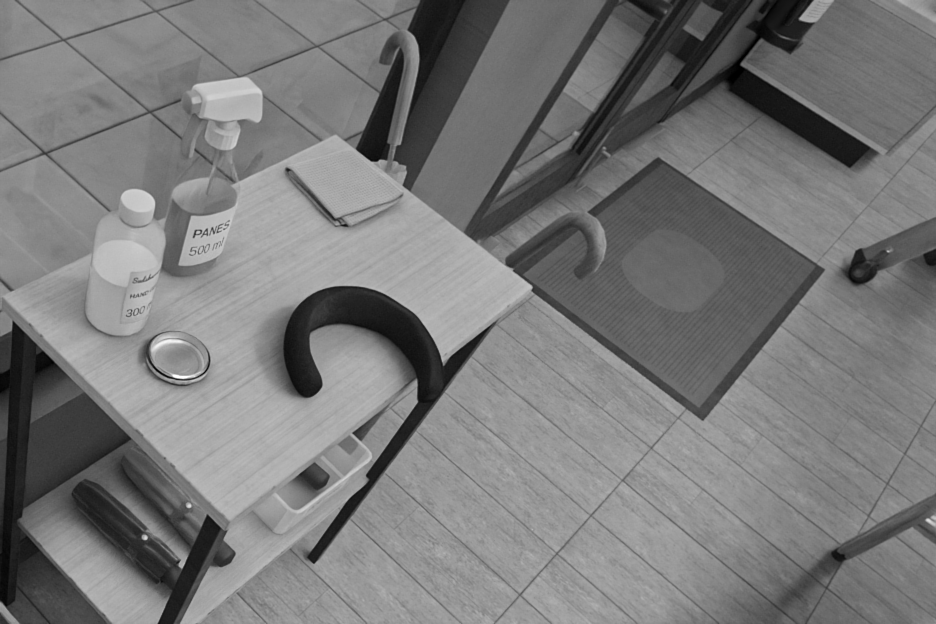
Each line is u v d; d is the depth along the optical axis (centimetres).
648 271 251.0
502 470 197.6
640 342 232.3
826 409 233.8
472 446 199.8
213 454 84.4
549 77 177.1
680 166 288.4
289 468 85.3
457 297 104.9
